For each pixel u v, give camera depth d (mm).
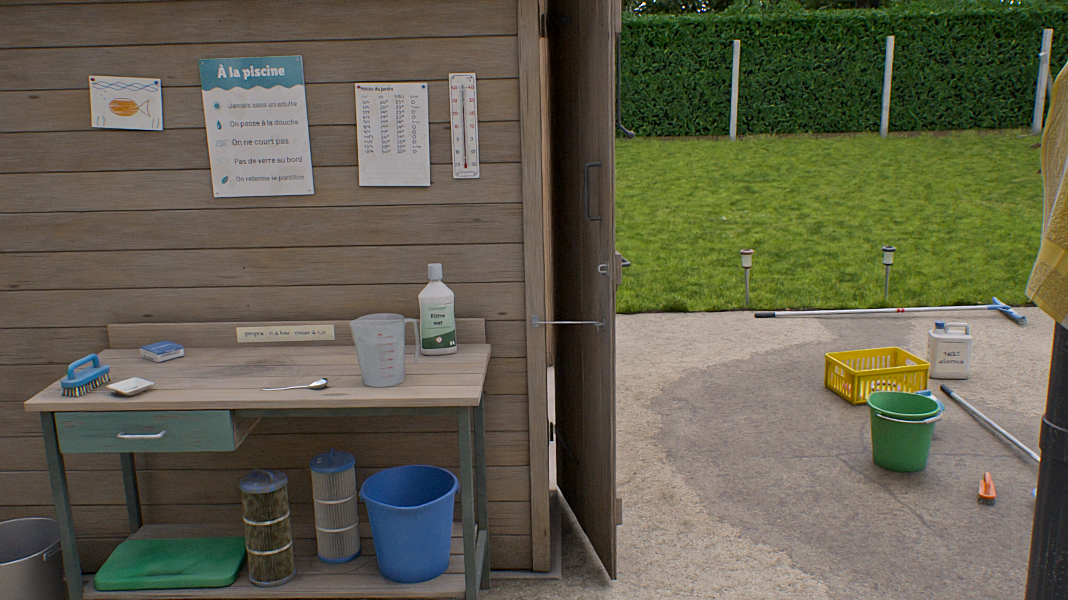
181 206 3021
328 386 2703
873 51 17555
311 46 2891
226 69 2909
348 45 2887
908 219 9286
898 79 17675
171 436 2651
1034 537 1585
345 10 2862
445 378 2742
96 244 3058
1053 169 1495
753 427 4490
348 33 2878
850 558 3346
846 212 9779
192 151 2978
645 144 16539
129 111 2949
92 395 2681
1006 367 5203
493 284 3051
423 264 3042
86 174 3006
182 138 2969
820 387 4979
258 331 3070
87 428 2653
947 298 6481
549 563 3267
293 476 3231
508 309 3069
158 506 3275
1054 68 17517
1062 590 1551
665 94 17814
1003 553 3352
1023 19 17295
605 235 2961
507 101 2912
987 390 4877
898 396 4152
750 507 3727
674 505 3759
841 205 10315
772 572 3271
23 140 2986
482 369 2810
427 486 2983
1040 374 5084
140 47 2908
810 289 6813
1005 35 17491
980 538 3455
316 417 3178
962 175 11909
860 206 9959
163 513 3281
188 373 2842
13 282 3098
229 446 2653
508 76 2895
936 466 4038
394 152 2954
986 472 3784
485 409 3153
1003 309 6079
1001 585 3159
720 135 18006
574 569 3321
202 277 3075
